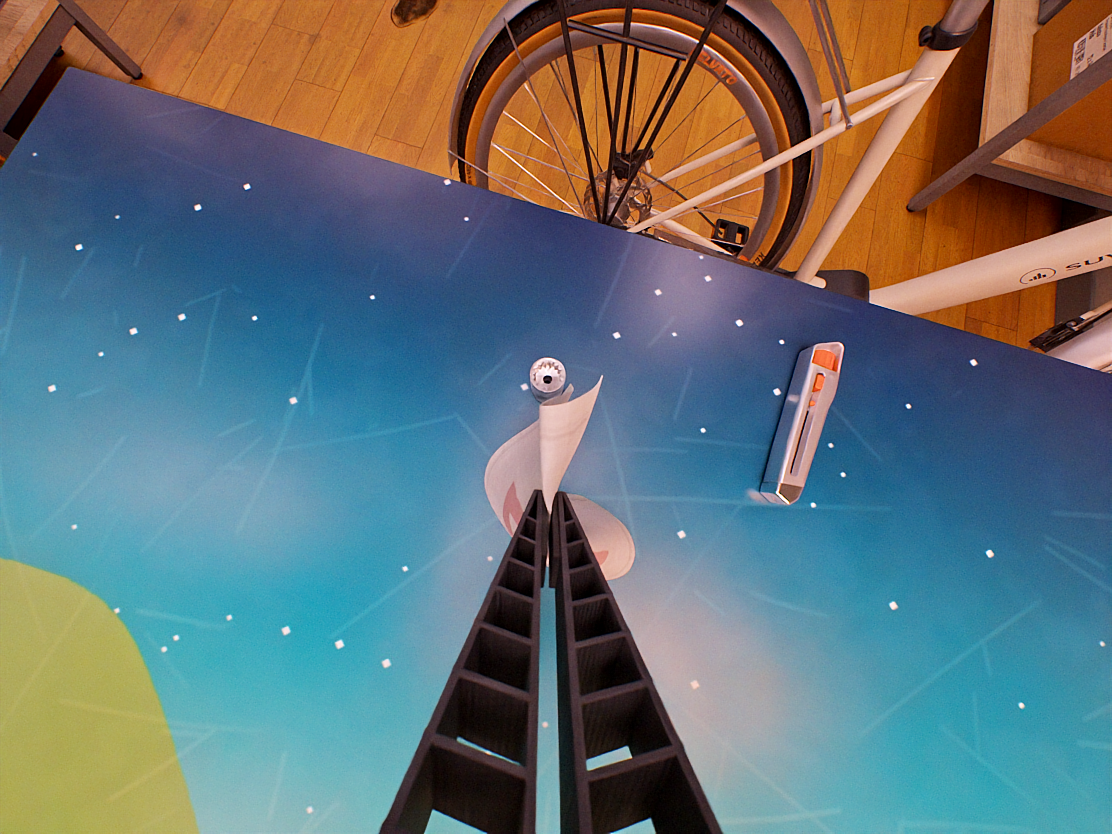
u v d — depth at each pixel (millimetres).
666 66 1267
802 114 496
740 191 1192
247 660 286
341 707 282
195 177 354
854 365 342
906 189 1212
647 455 322
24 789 267
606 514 221
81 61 1200
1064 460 333
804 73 452
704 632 299
